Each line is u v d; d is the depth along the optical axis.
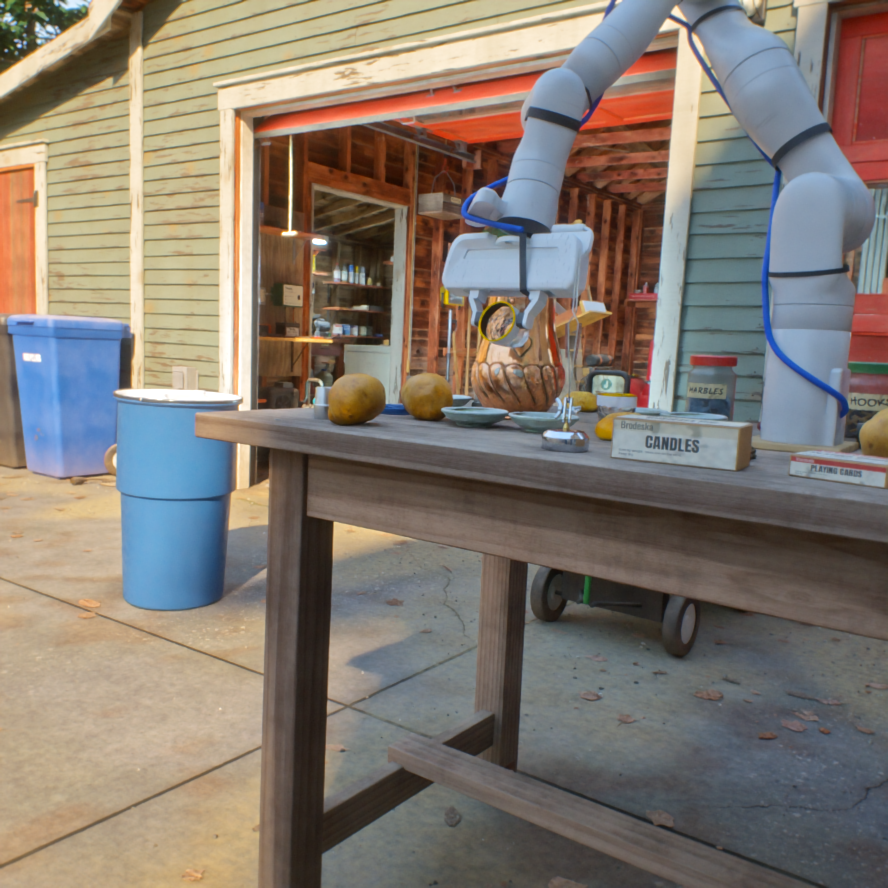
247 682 2.284
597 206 10.062
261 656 2.469
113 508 4.400
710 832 1.674
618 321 10.857
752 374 3.239
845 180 1.049
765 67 1.105
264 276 6.023
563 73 1.102
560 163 1.119
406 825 1.650
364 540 3.919
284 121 4.807
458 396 1.547
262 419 1.193
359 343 10.999
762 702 2.309
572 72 1.109
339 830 1.383
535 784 1.414
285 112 4.928
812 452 0.872
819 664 2.614
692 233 3.332
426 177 7.502
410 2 4.032
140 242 5.312
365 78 4.183
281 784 1.268
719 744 2.050
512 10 3.717
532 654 2.574
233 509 4.492
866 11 3.002
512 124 5.857
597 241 10.156
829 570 0.811
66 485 4.976
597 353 10.336
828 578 0.812
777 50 1.111
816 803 1.801
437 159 7.560
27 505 4.388
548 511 0.982
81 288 5.750
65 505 4.426
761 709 2.263
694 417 1.269
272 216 6.025
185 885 1.446
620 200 10.298
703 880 1.199
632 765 1.926
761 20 3.101
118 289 5.532
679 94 3.303
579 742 2.024
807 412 1.065
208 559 2.860
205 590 2.874
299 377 6.429
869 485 0.807
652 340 10.571
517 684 1.755
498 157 8.173
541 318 1.337
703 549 0.880
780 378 1.081
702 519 0.878
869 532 0.735
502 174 8.430
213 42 4.831
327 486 1.184
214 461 2.796
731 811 1.754
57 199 5.847
